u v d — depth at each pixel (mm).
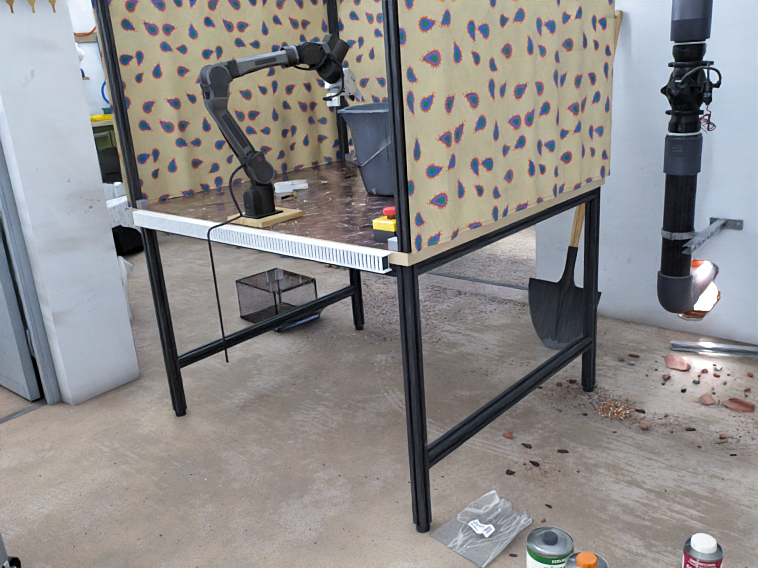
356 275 3246
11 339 2778
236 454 2369
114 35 2290
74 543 1986
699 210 2873
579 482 2087
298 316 3014
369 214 2066
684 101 2523
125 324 2919
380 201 2228
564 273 2950
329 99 2098
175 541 1963
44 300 2680
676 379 2646
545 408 2513
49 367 2784
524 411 2503
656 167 2933
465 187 1776
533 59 1899
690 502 1964
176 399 2620
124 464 2360
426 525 1915
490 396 2626
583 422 2405
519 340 3089
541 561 1594
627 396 2552
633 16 2821
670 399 2510
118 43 2303
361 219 2014
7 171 2554
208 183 2647
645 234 3043
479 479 2137
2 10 2387
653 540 1829
